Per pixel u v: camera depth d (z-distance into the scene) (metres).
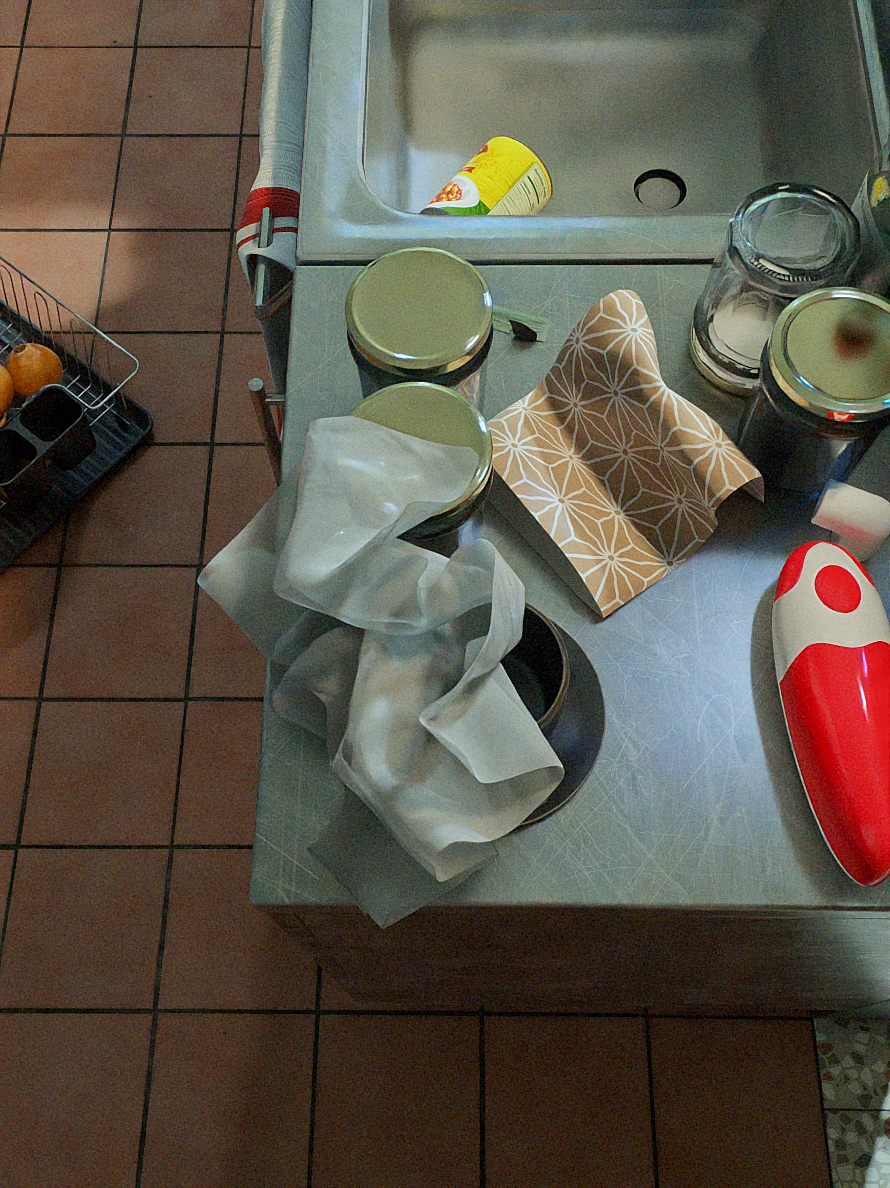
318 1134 1.393
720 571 0.730
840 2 0.962
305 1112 1.403
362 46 0.918
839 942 0.775
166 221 1.932
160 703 1.606
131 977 1.466
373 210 0.852
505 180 1.020
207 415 1.785
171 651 1.636
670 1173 1.371
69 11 2.120
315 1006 1.449
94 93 2.043
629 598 0.716
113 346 1.838
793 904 0.650
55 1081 1.421
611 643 0.712
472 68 1.169
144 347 1.836
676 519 0.737
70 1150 1.391
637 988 1.105
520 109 1.148
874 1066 1.413
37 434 1.673
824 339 0.660
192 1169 1.381
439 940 0.793
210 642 1.640
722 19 1.158
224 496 1.730
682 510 0.733
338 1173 1.377
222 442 1.767
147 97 2.038
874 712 0.630
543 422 0.768
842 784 0.625
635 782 0.678
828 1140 1.383
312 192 0.853
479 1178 1.372
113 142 2.000
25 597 1.671
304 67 1.013
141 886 1.510
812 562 0.682
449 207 1.007
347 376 0.790
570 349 0.749
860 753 0.622
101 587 1.676
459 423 0.643
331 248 0.833
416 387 0.651
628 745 0.687
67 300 1.873
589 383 0.739
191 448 1.763
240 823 1.539
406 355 0.661
